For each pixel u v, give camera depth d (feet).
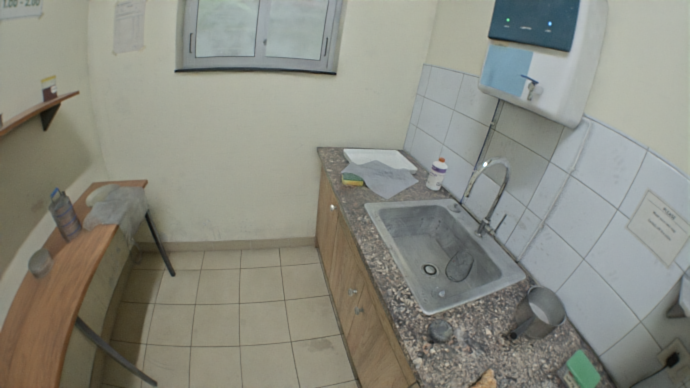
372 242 2.697
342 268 3.803
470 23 3.184
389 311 1.958
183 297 4.174
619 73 1.329
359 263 3.036
